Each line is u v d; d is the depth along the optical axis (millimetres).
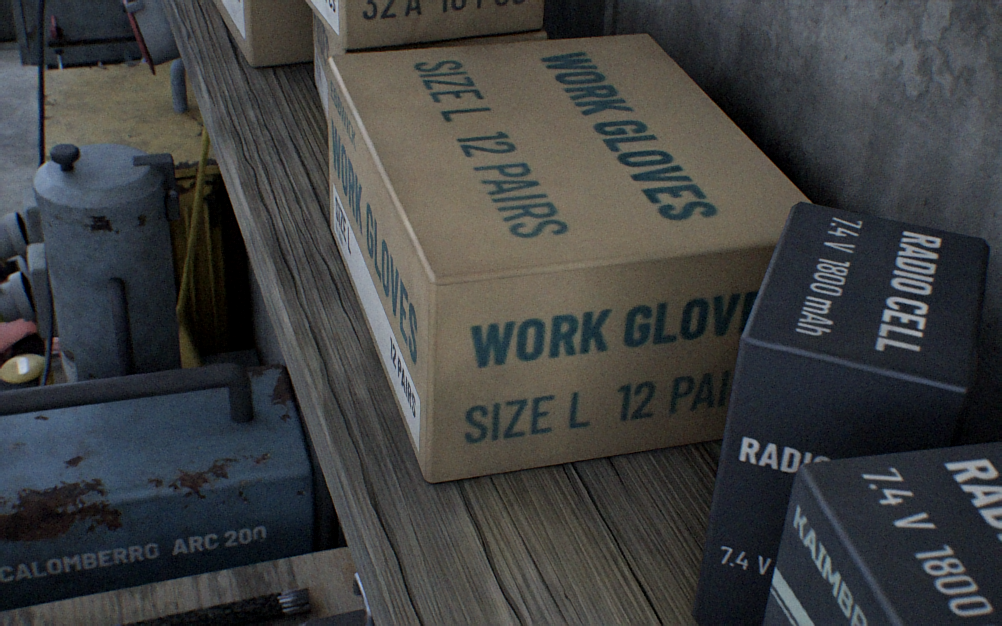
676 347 386
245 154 555
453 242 367
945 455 268
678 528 380
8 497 1187
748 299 384
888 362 293
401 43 500
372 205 417
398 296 394
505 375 374
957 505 255
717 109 446
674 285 374
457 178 397
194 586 1136
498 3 507
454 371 368
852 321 306
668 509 386
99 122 1941
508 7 509
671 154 417
